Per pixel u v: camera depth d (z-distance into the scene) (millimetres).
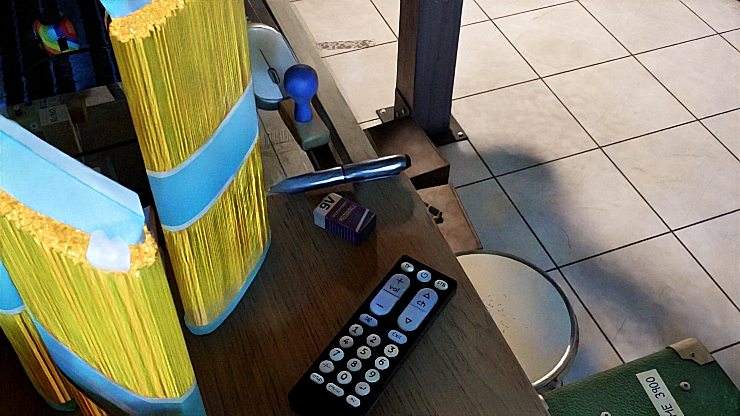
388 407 535
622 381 773
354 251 628
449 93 1963
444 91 1951
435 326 580
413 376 552
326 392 521
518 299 1216
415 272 589
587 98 2166
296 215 653
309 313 587
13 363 556
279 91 732
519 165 1986
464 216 1477
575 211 1882
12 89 753
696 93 2185
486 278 1243
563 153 2017
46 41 764
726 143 2048
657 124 2096
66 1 855
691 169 1982
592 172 1971
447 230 1452
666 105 2149
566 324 1185
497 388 546
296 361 559
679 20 2423
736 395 763
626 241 1819
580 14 2440
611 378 775
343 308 590
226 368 555
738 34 2376
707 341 1638
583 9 2459
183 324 579
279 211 656
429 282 583
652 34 2372
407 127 1643
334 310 589
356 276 611
